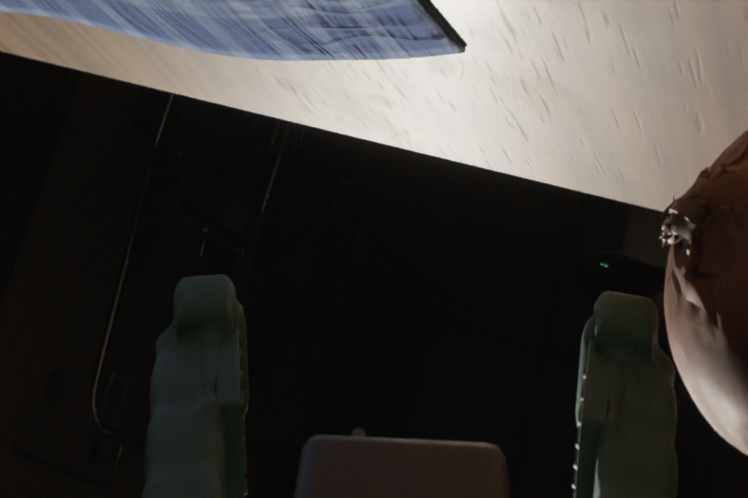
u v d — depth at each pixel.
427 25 0.312
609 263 2.476
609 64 0.288
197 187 2.322
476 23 0.301
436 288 4.753
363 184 3.838
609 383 0.225
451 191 3.465
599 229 2.471
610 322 0.235
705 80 0.273
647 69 0.282
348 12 0.329
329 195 3.668
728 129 0.291
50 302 3.308
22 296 3.205
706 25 0.251
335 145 3.579
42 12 0.469
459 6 0.297
